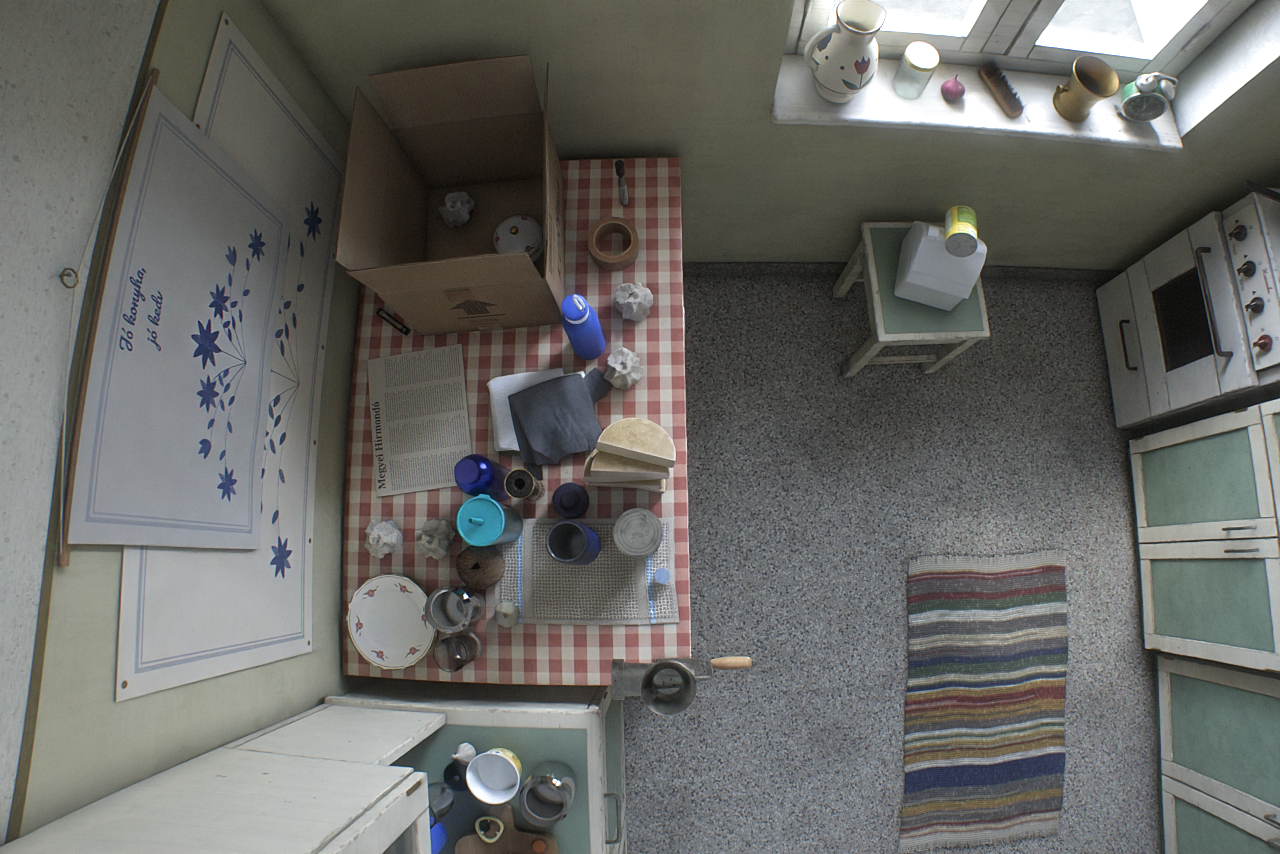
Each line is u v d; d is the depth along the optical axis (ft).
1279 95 3.966
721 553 6.858
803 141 4.933
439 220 4.797
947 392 7.226
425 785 2.728
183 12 2.596
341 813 2.174
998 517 6.953
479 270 3.587
